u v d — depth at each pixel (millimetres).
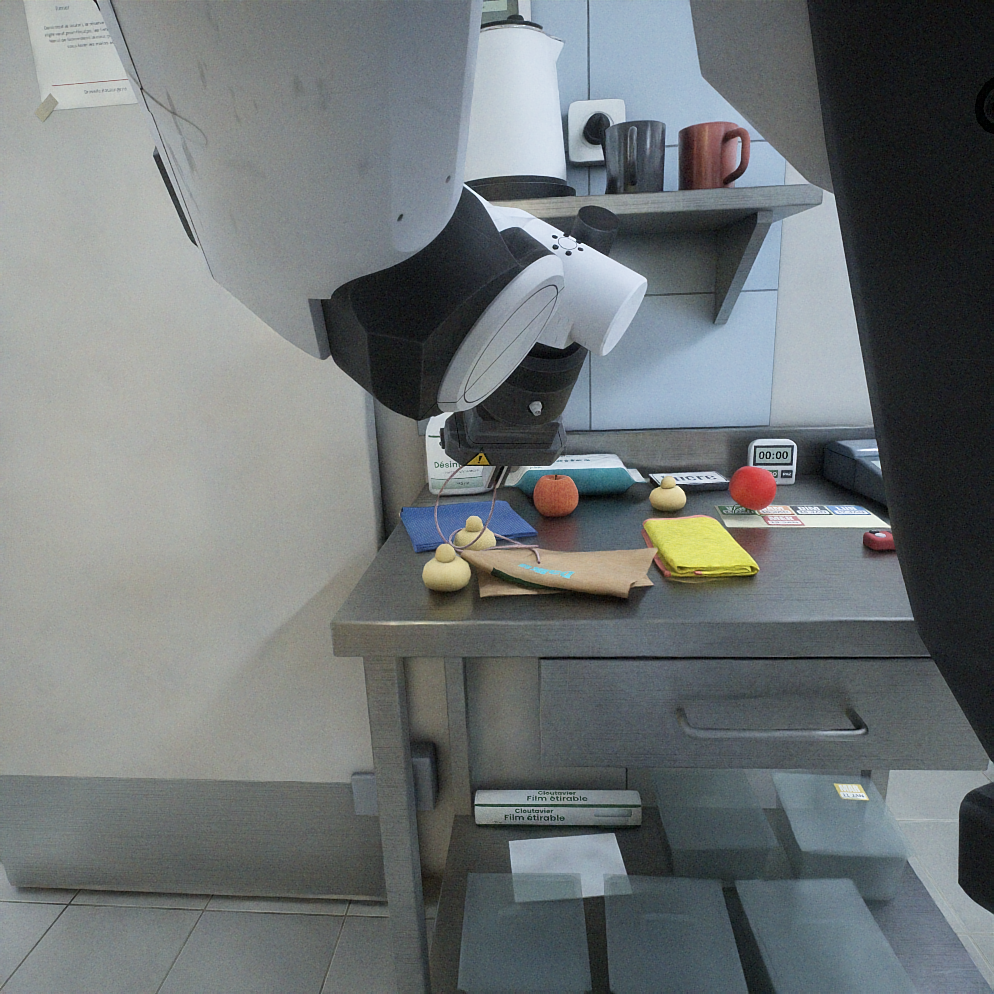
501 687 1309
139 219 1054
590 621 634
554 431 633
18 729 1330
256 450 1139
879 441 158
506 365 295
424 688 1323
